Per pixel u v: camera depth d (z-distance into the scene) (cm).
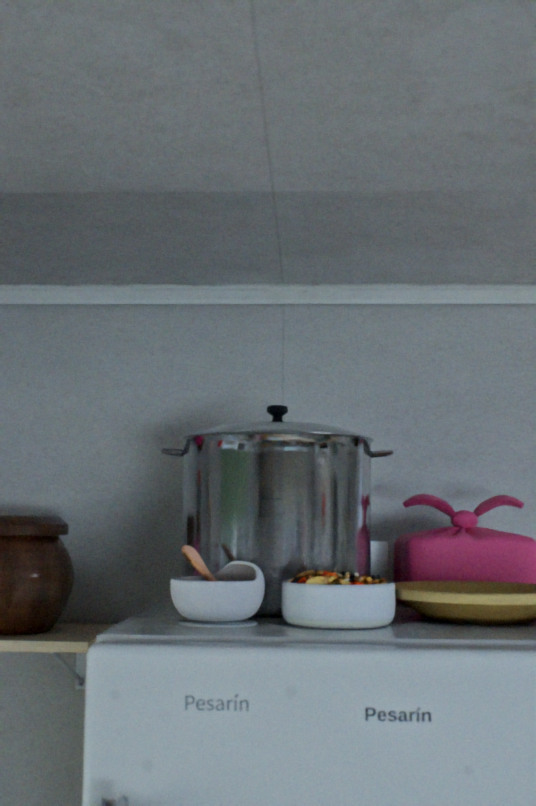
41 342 193.4
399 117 110.4
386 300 190.5
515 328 189.6
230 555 143.2
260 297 191.3
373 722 110.1
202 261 173.6
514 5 86.1
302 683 110.9
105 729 111.3
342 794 109.4
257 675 111.2
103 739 111.2
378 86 102.5
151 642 115.1
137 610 186.8
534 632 125.3
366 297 190.4
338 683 110.7
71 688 185.8
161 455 189.9
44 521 170.1
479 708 109.7
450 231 154.1
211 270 179.9
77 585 187.9
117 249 166.3
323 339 191.0
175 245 163.5
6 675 186.6
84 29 91.0
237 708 110.9
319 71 99.2
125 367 192.1
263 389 190.4
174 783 110.3
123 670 111.9
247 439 144.0
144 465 189.8
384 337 190.5
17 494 190.3
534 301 189.2
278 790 109.7
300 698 110.7
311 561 142.4
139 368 192.0
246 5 86.5
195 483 149.2
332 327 191.2
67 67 98.8
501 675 110.0
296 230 154.3
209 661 111.6
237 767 110.2
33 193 137.7
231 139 117.3
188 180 131.8
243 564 135.9
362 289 189.4
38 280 188.8
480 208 142.5
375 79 100.9
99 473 190.0
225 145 119.2
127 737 111.1
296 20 89.0
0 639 161.5
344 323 191.2
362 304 191.4
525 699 109.6
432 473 187.2
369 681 110.6
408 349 190.0
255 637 118.2
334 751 109.9
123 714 111.4
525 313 189.8
